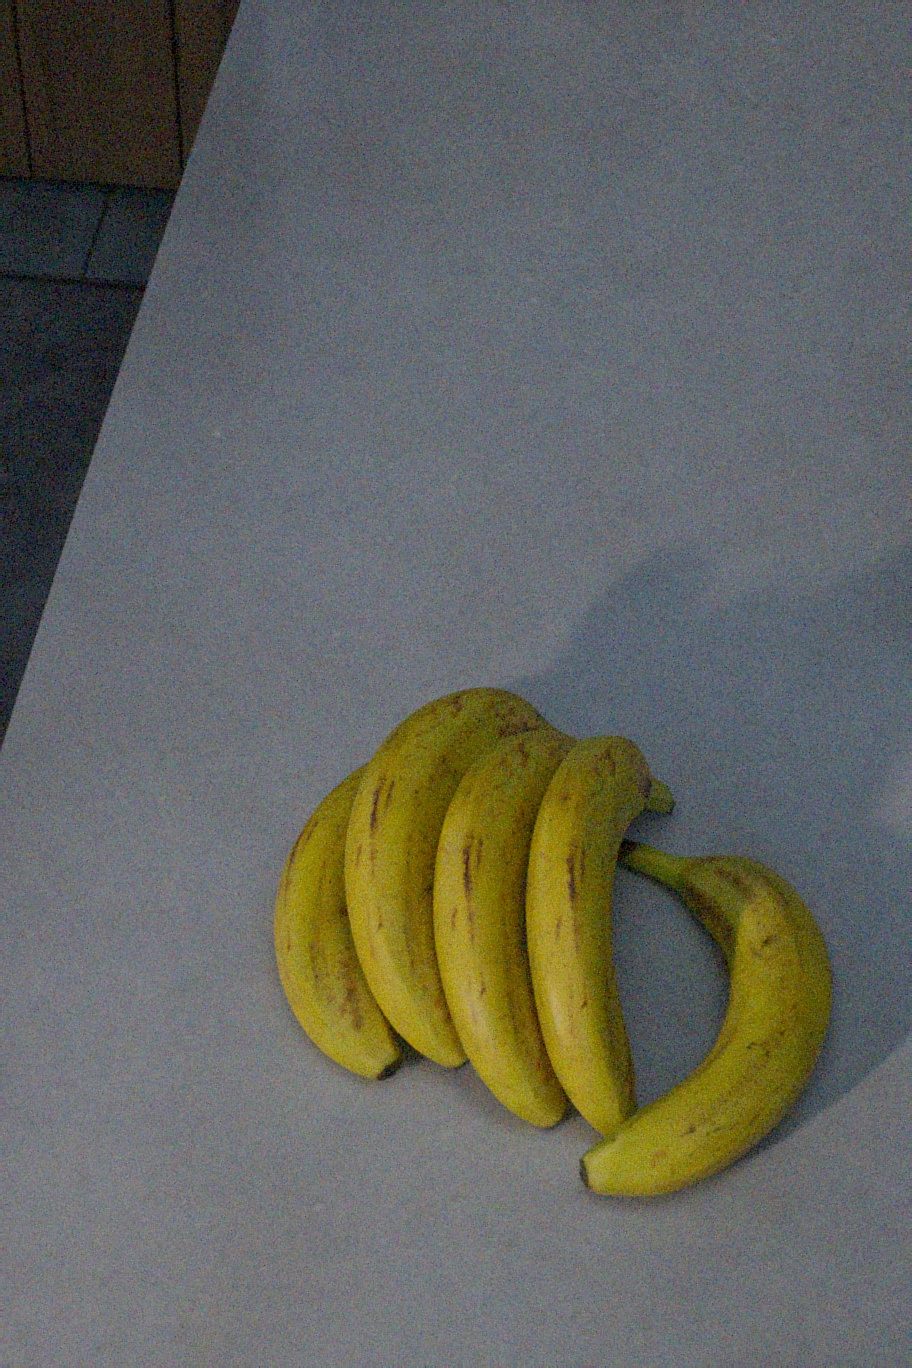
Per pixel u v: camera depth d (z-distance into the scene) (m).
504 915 1.023
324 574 1.195
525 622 1.180
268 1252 1.003
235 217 1.328
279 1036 1.058
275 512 1.216
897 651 1.173
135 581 1.192
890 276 1.309
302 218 1.328
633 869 1.106
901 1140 1.032
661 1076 1.049
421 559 1.201
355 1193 1.018
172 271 1.306
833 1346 0.981
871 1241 1.007
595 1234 1.009
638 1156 1.001
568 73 1.395
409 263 1.310
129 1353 0.977
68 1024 1.060
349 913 1.039
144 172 2.557
